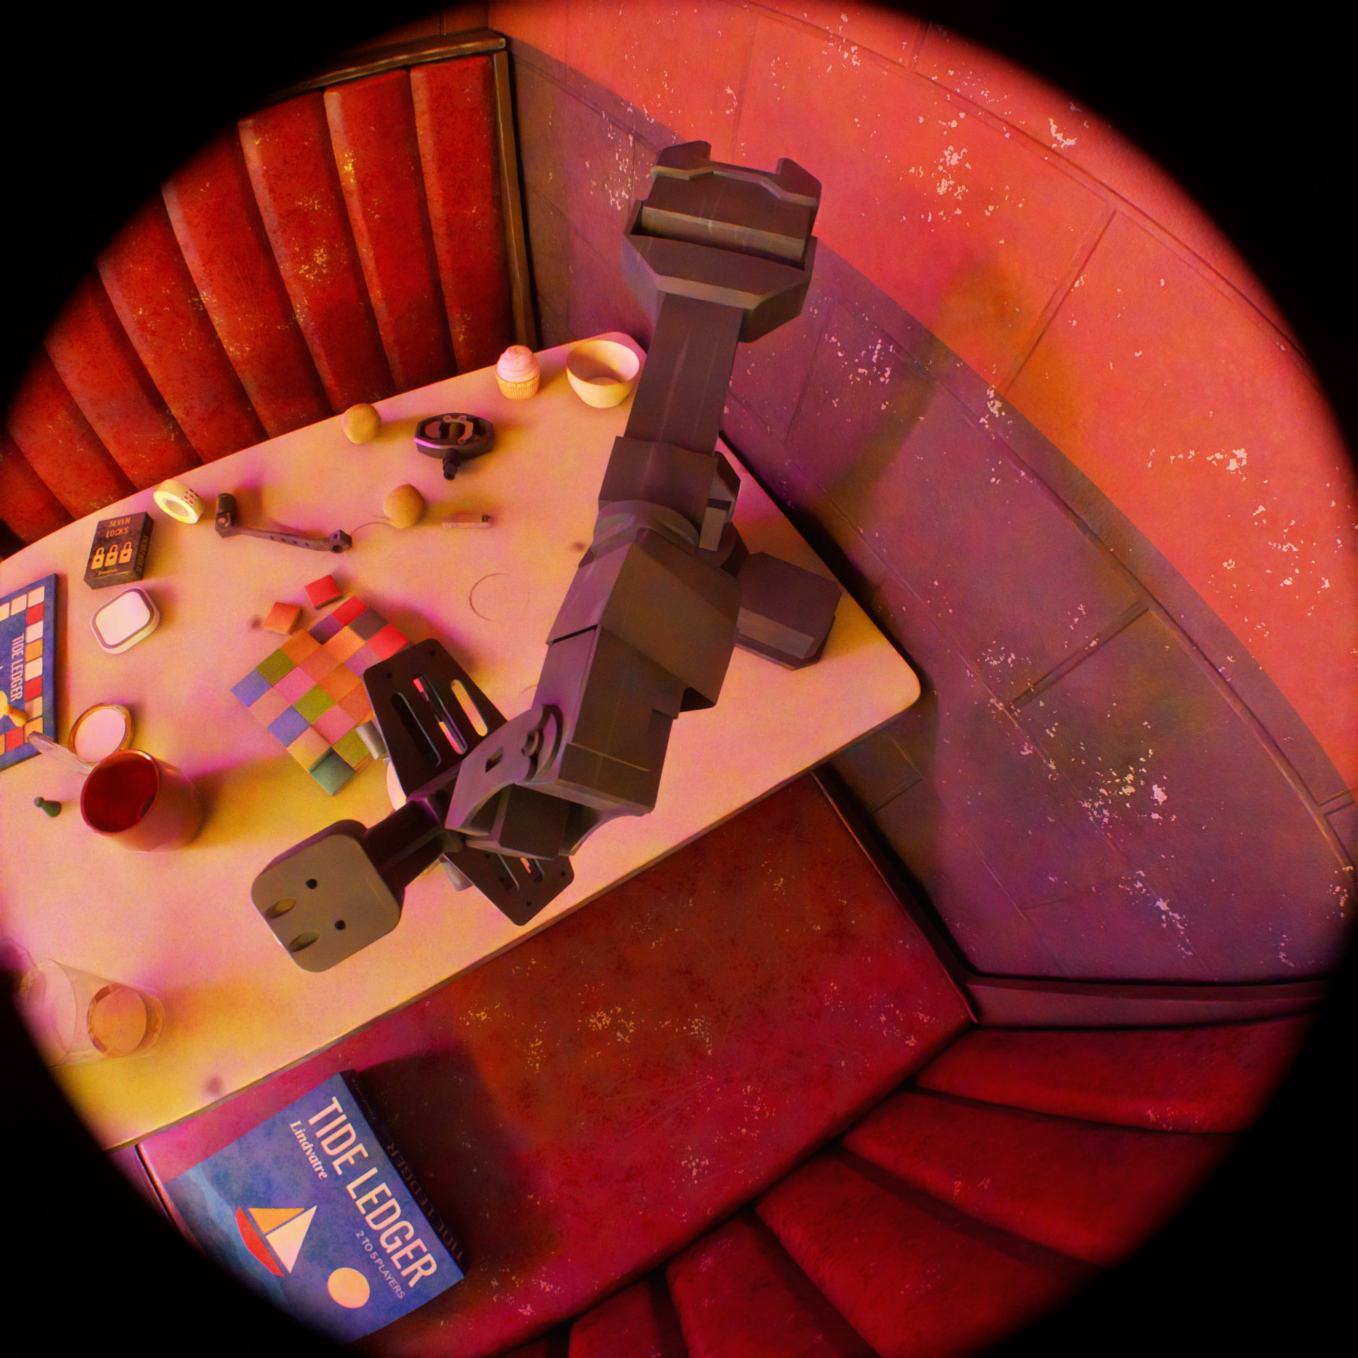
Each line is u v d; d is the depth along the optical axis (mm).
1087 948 673
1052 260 402
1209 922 514
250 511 725
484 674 662
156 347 909
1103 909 629
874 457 649
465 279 1129
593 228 912
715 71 562
